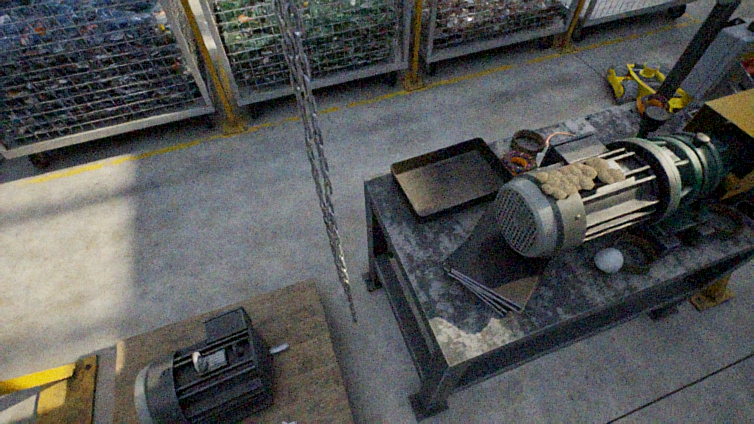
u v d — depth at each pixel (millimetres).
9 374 1392
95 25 1738
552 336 1191
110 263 1663
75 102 1878
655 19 2821
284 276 1610
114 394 1344
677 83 1232
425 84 2386
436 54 2259
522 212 794
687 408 1285
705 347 1403
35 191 1922
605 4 2432
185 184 1931
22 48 1548
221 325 1165
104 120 1952
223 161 2024
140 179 1957
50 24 1782
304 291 1416
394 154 2031
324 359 1268
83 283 1608
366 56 2184
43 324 1503
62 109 1838
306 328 1333
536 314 856
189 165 2011
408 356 1404
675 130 1207
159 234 1750
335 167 1982
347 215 1795
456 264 864
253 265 1644
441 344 820
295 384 1224
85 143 2128
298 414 1172
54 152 2089
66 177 1975
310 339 1309
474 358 827
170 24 1655
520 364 1163
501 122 2168
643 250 941
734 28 1023
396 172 1103
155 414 991
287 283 1590
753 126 820
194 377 1048
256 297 1406
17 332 1486
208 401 1043
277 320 1352
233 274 1620
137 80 1903
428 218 987
